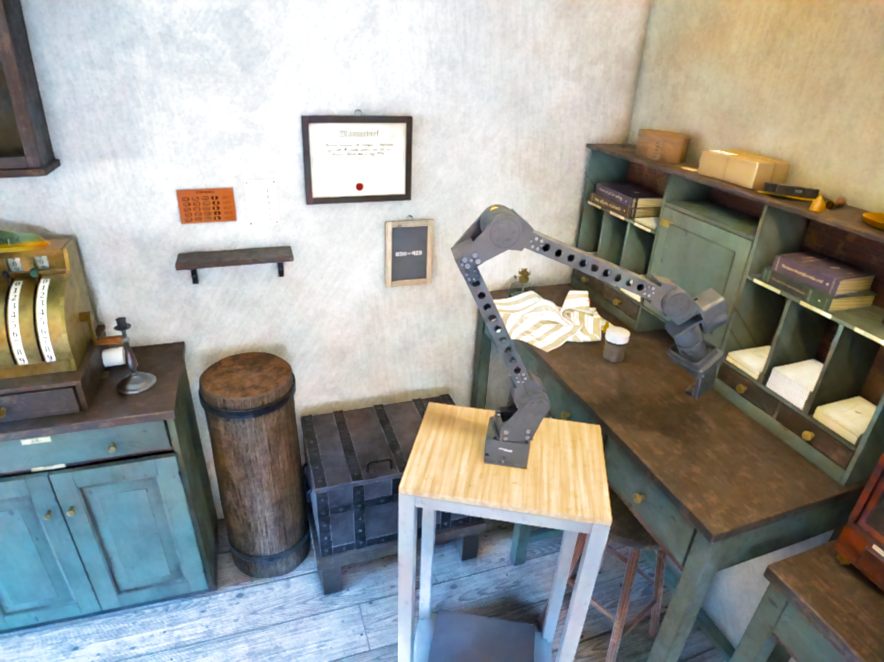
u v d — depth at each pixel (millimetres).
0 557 1560
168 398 1578
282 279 1908
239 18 1523
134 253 1709
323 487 1756
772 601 1155
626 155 1819
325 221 1868
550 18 1807
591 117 2018
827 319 1395
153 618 1855
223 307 1883
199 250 1772
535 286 2275
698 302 1118
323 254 1917
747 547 1195
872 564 1073
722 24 1621
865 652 963
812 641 1064
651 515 1287
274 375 1790
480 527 2075
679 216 1638
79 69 1448
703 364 1153
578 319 1900
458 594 2014
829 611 1042
